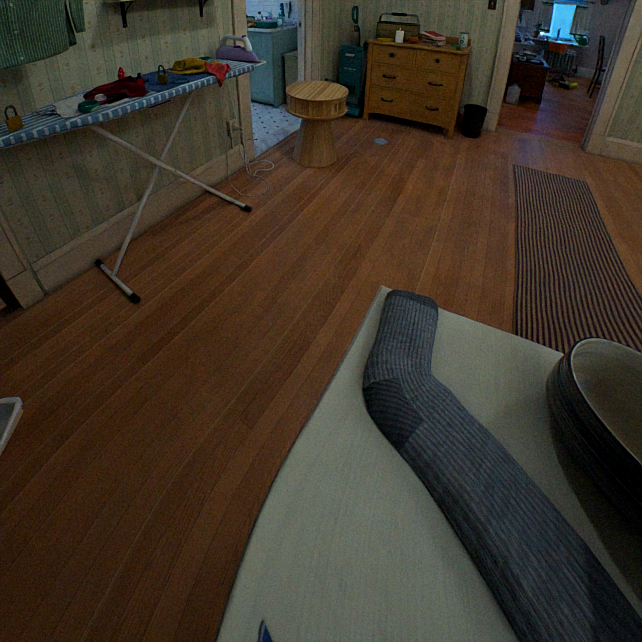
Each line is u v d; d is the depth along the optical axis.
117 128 1.456
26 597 0.599
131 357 1.019
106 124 1.402
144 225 1.675
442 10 2.773
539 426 0.222
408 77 2.761
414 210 1.845
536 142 2.625
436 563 0.170
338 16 3.216
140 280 1.368
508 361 0.273
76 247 1.342
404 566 0.169
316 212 1.857
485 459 0.194
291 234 1.686
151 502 0.666
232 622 0.158
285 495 0.192
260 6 3.868
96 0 1.233
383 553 0.172
